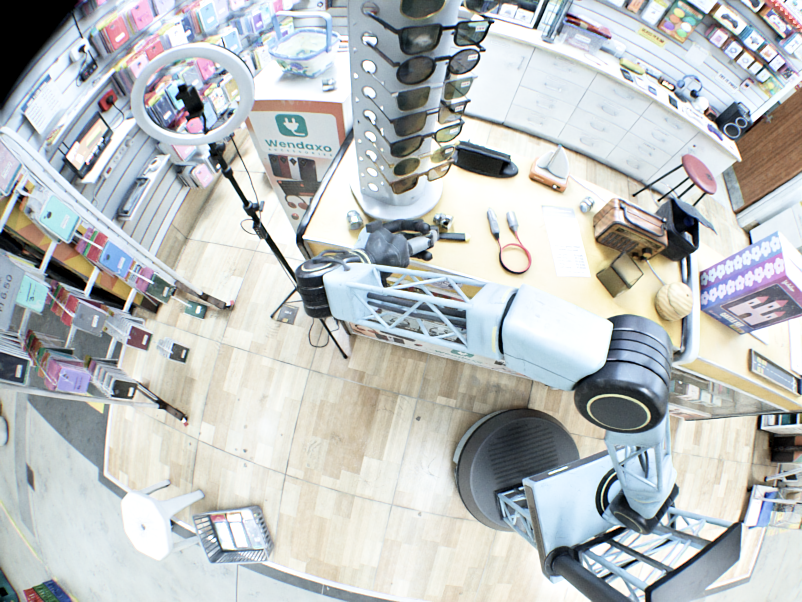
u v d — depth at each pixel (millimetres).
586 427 1889
